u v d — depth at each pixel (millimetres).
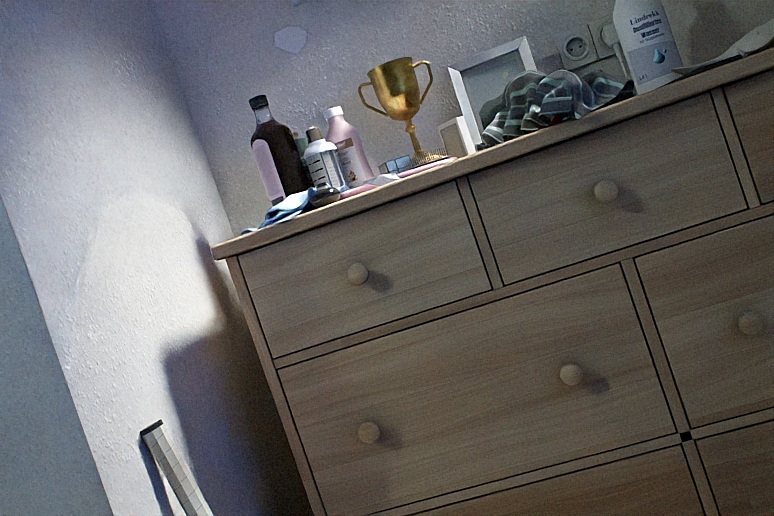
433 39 1548
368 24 1568
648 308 1080
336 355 1165
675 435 1088
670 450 1089
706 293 1063
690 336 1071
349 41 1578
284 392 1190
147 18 1586
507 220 1103
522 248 1103
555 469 1122
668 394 1085
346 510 1182
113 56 1365
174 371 1202
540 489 1126
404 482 1162
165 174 1416
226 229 1628
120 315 1101
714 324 1064
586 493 1115
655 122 1057
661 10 1303
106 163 1210
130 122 1344
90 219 1108
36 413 942
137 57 1468
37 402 941
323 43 1588
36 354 936
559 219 1090
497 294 1116
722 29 1451
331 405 1173
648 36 1297
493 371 1124
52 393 936
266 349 1184
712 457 1079
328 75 1592
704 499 1088
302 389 1179
